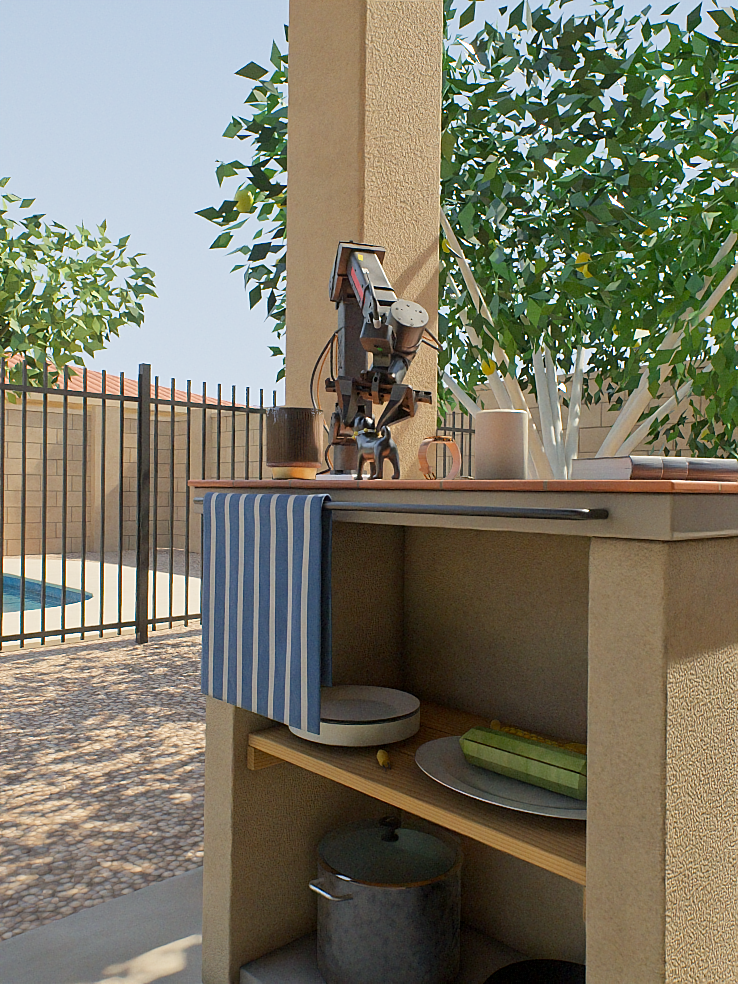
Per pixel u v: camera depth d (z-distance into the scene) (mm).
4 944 1559
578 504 864
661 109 2559
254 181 2794
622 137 2956
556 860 941
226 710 1387
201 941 1570
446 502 999
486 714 1503
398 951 1284
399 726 1306
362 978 1293
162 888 1773
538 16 2644
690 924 858
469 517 973
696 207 2510
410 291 1923
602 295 2935
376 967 1286
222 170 2919
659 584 818
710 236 3719
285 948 1444
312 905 1503
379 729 1286
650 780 825
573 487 857
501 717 1478
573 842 977
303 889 1487
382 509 1011
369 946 1288
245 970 1380
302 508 1120
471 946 1459
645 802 829
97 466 10631
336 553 1531
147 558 4517
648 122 3197
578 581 1362
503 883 1475
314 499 1105
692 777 859
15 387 4020
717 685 901
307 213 1941
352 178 1824
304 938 1476
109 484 10751
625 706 845
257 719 1409
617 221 3176
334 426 1527
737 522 896
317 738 1294
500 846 999
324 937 1349
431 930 1302
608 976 860
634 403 3539
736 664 936
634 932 838
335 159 1867
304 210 1950
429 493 1020
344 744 1279
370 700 1456
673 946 831
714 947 900
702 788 876
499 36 3606
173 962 1502
